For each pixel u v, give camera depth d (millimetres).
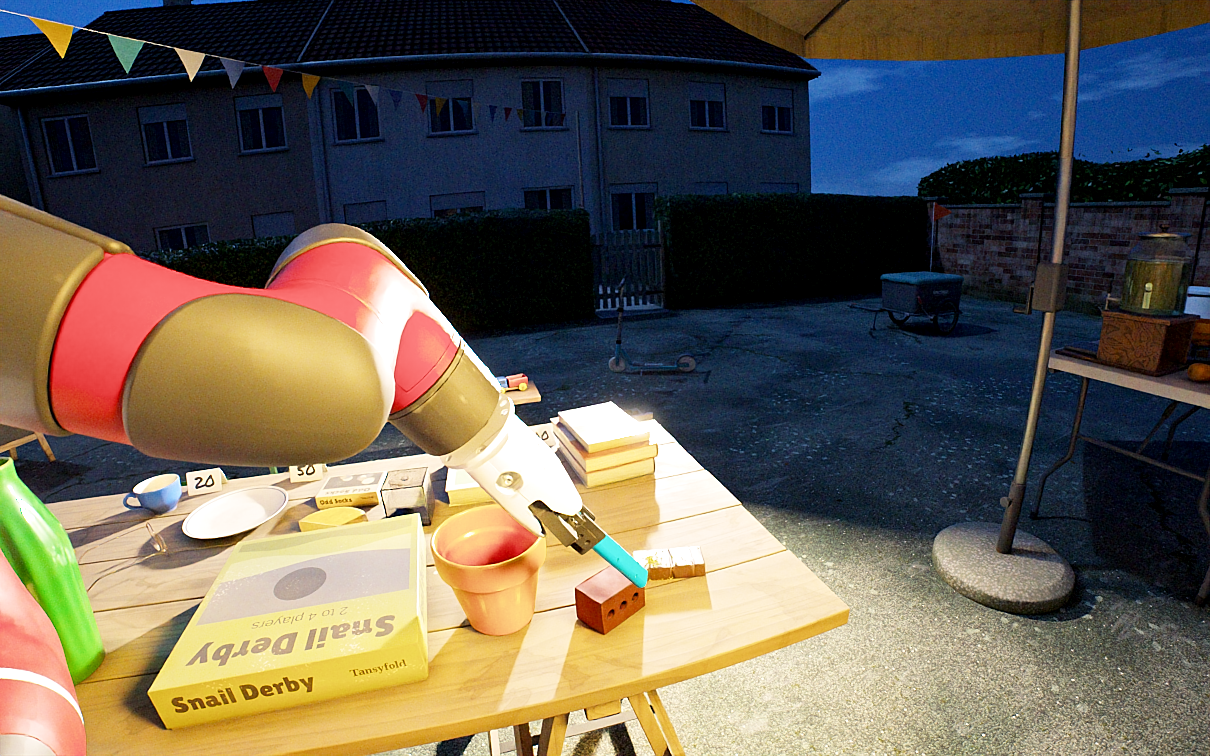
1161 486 1945
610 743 1146
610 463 968
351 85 3137
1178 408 2741
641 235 7136
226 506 901
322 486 1002
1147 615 1292
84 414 157
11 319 135
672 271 7120
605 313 7266
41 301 139
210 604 556
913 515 2001
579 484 990
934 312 4943
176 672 450
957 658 1274
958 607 1463
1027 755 974
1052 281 1307
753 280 7489
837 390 3605
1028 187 6723
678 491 941
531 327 6592
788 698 1233
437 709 491
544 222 6462
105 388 155
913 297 4938
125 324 155
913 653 1318
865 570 1707
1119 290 5368
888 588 1600
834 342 4984
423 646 543
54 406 151
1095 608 1357
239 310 180
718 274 7287
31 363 140
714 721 1188
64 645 473
